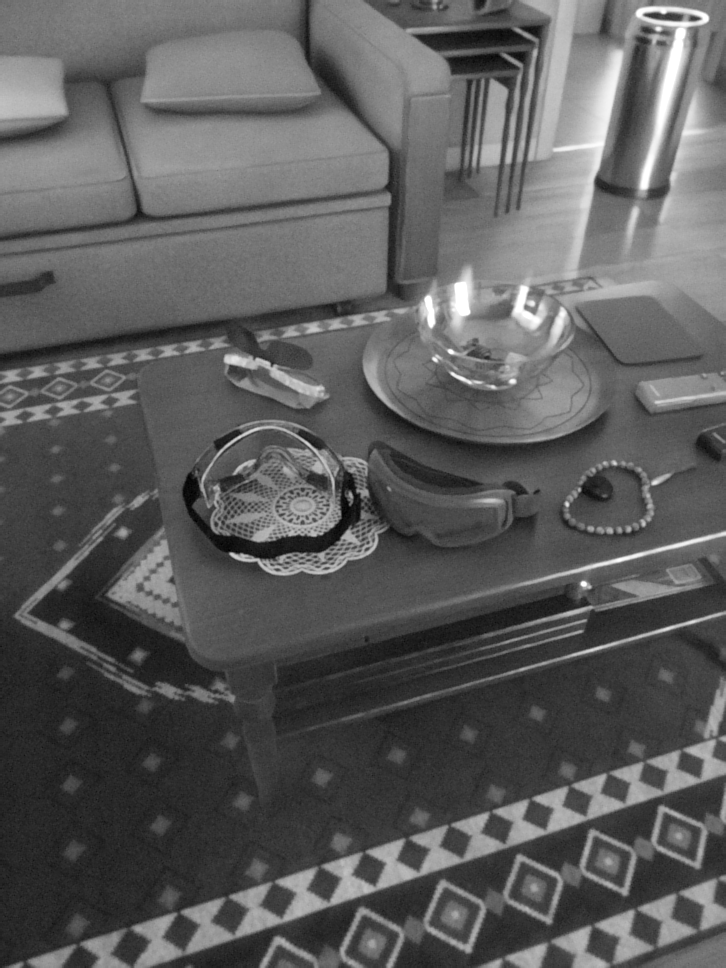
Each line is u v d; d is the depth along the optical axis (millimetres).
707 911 1016
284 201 1825
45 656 1299
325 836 1084
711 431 996
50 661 1292
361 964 969
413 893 1030
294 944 985
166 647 1314
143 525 1524
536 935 994
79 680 1266
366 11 2066
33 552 1470
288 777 1147
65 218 1691
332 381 1107
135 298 1872
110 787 1134
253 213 1824
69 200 1669
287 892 1030
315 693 1047
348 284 2026
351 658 1049
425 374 1114
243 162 1750
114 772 1151
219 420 1040
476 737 1196
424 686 1091
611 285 2240
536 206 2659
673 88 2475
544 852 1070
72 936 990
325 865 1055
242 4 2198
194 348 1986
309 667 1038
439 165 1880
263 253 1898
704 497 936
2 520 1532
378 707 1066
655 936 994
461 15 2251
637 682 1269
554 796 1128
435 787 1137
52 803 1116
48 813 1105
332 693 1058
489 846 1075
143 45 2186
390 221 1991
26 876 1043
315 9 2237
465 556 864
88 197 1677
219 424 1034
